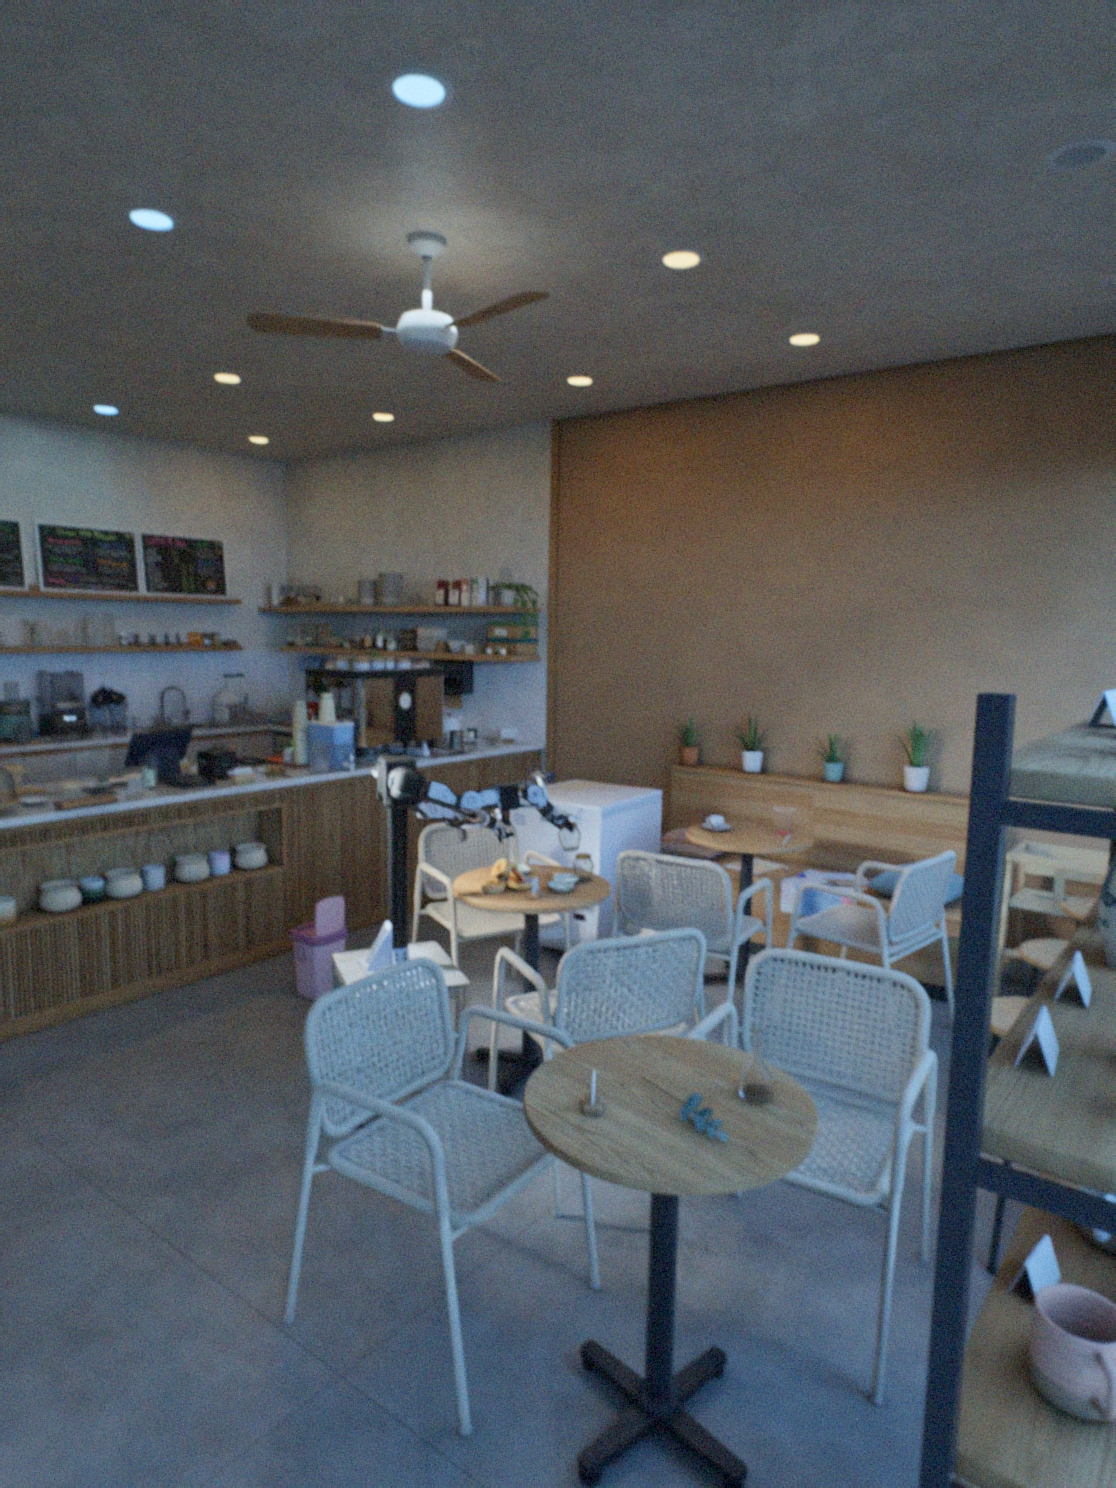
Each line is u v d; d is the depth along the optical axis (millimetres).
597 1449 1884
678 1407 1990
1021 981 4613
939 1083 3547
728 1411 2038
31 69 2317
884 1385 2116
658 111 2456
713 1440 1910
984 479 4539
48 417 6287
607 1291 2401
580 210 3044
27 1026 3823
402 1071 2449
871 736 4989
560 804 4630
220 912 4498
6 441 6134
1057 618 4397
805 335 4262
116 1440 1939
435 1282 2423
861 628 4971
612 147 2643
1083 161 2656
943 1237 794
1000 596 4540
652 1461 1912
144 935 4195
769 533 5244
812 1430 1993
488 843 4365
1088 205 2947
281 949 4804
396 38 2170
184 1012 4075
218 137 2626
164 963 4288
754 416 5238
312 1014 2202
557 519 6136
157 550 6999
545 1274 2460
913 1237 2638
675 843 5182
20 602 6291
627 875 3861
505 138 2604
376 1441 1948
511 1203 2762
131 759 4587
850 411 4907
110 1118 3195
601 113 2470
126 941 4135
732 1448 1946
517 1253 2541
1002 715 730
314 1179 2864
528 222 3140
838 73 2276
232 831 4741
